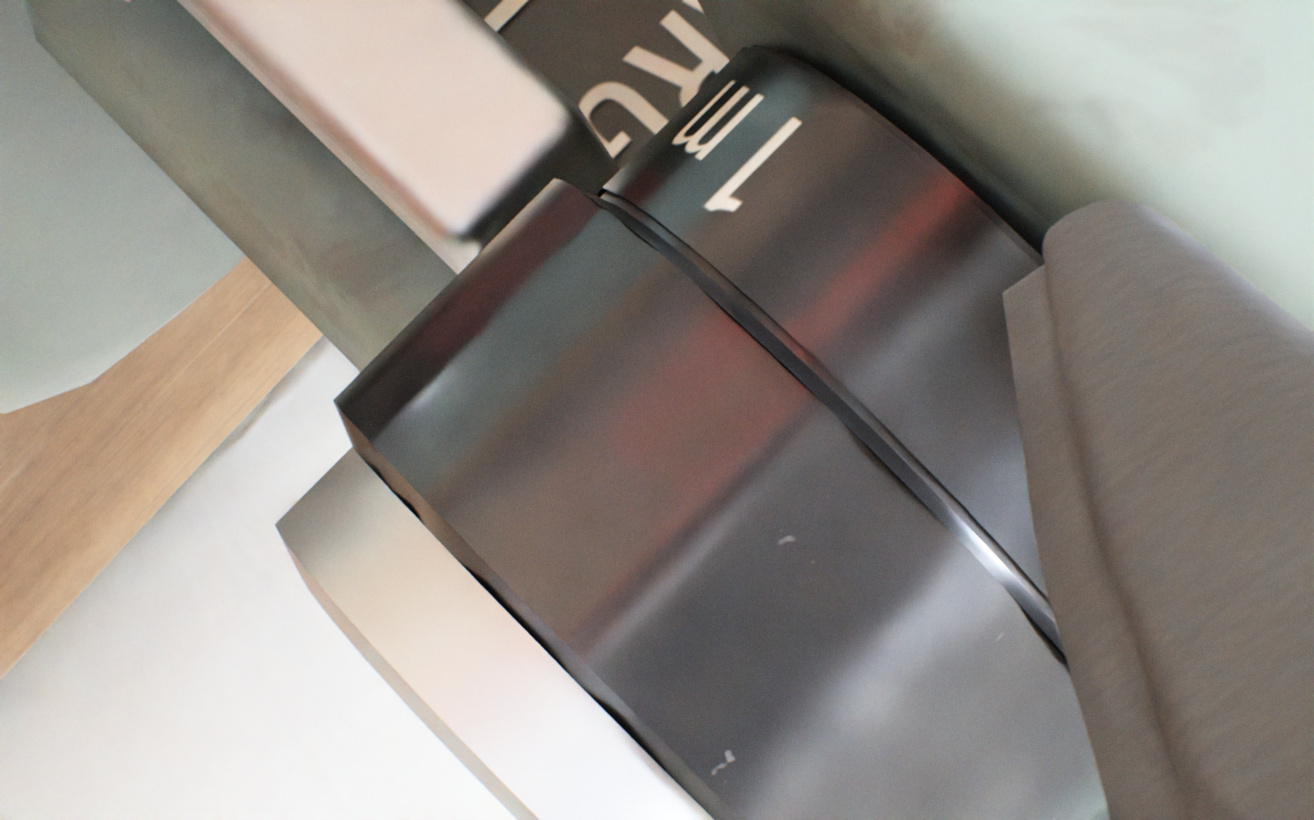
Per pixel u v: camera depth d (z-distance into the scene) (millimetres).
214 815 452
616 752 158
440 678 160
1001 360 160
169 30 243
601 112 230
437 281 231
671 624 157
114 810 456
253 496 463
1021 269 160
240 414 448
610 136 230
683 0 231
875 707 158
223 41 216
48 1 251
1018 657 160
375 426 169
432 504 161
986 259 160
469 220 197
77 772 460
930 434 159
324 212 236
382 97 201
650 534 158
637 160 176
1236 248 149
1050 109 154
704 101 175
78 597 467
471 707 159
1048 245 58
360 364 241
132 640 463
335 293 237
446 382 166
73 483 428
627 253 165
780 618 157
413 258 232
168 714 458
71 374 325
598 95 230
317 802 448
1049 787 166
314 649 454
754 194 165
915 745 159
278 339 441
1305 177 149
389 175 199
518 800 159
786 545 157
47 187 295
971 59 156
